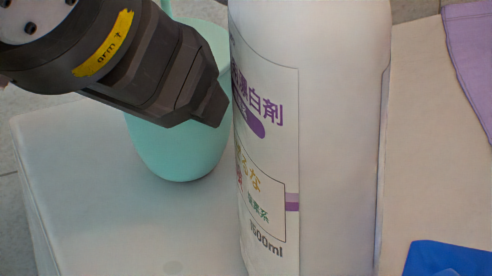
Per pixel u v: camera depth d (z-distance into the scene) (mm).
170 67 608
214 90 621
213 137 709
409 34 881
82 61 535
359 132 561
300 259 605
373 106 558
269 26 530
